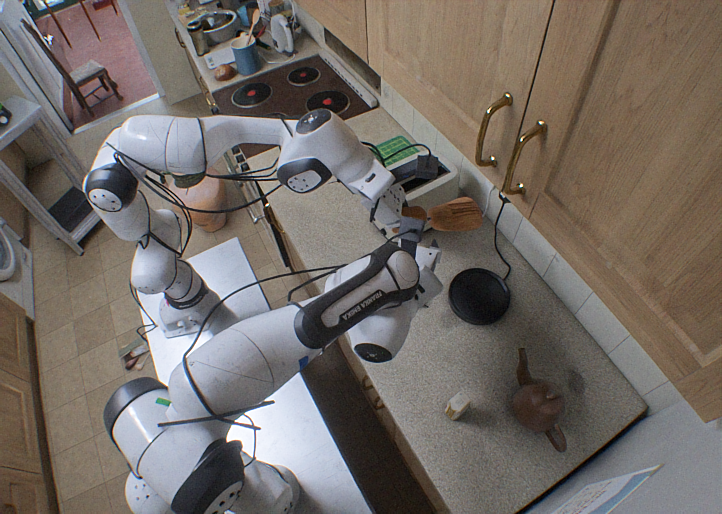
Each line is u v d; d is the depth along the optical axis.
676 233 0.433
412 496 1.733
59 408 1.964
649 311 0.518
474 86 0.655
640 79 0.391
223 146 0.818
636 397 1.042
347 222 1.403
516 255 1.309
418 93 0.818
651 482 0.507
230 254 1.493
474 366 1.120
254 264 2.426
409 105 1.535
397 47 0.810
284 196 1.478
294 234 1.384
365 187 0.810
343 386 2.021
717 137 0.343
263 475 0.753
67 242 2.371
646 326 0.533
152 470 0.456
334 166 0.793
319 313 0.565
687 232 0.418
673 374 0.516
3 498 1.350
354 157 0.791
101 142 3.149
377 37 0.854
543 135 0.565
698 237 0.408
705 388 0.470
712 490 0.350
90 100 3.523
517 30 0.511
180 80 3.244
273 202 1.465
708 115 0.342
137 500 0.502
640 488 0.517
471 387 1.089
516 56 0.537
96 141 3.163
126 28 4.339
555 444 0.951
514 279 1.262
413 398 1.080
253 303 1.381
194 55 2.081
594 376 1.084
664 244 0.455
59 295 2.354
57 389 2.022
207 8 2.421
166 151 0.742
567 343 1.141
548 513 0.763
